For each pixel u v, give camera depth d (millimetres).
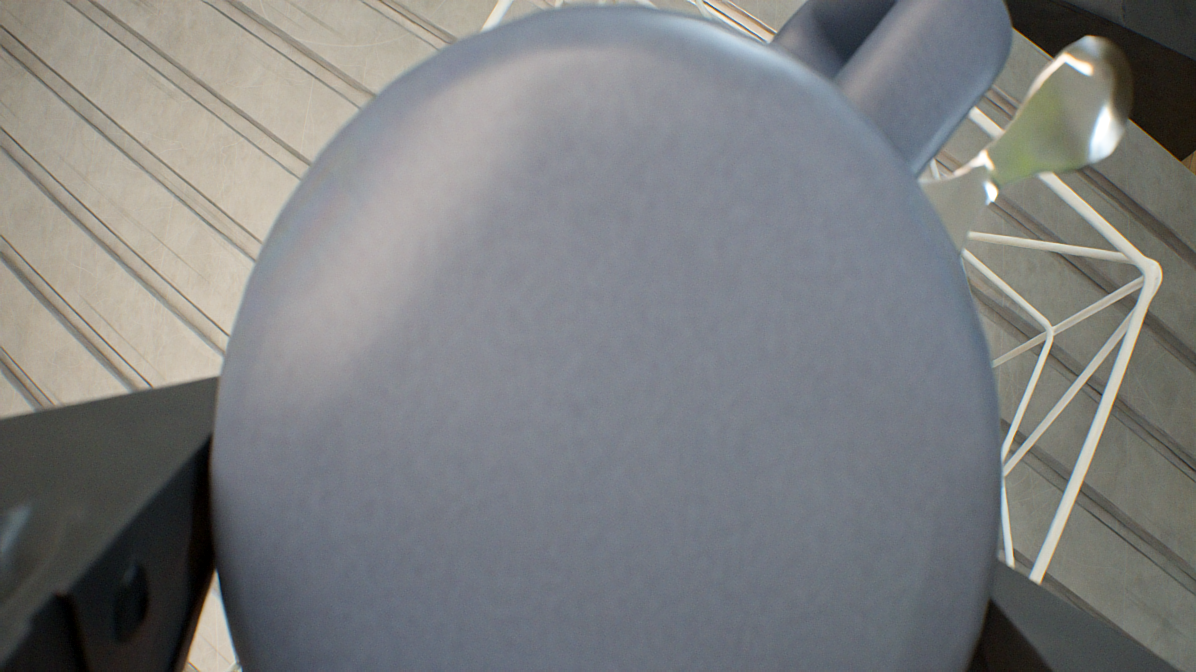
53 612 54
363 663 83
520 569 82
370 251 75
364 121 75
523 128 74
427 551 81
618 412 79
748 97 75
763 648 85
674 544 82
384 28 475
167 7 485
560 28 74
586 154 75
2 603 56
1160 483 423
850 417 81
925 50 100
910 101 100
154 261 462
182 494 78
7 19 492
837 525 83
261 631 82
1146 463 425
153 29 483
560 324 78
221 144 470
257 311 77
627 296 77
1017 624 91
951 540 84
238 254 460
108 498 67
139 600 66
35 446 71
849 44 156
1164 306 436
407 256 76
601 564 82
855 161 77
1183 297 436
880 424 81
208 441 84
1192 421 427
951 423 81
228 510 79
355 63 473
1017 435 433
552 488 80
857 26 146
